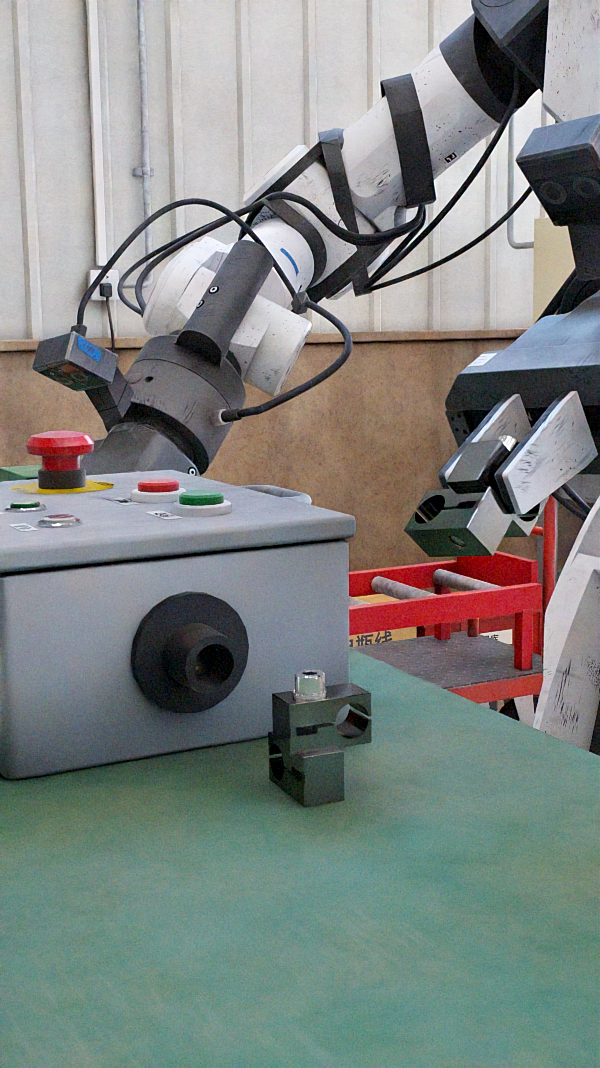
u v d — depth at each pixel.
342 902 0.476
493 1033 0.388
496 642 3.265
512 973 0.423
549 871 0.500
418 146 1.192
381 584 3.139
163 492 0.723
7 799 0.584
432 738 0.658
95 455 0.978
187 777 0.608
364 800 0.576
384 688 0.747
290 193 1.184
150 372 0.971
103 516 0.674
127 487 0.787
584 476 4.310
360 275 1.232
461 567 3.264
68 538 0.608
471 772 0.608
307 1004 0.406
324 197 1.220
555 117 1.019
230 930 0.456
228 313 0.971
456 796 0.579
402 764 0.621
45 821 0.557
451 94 1.166
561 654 1.028
